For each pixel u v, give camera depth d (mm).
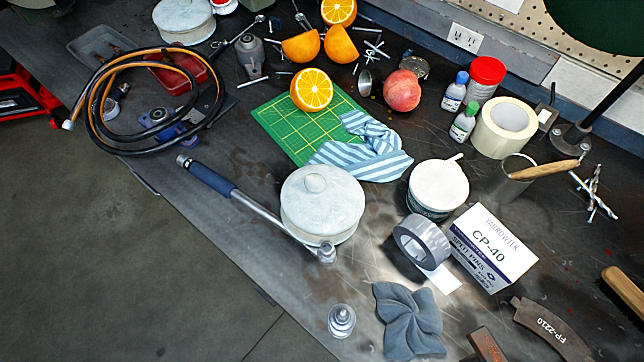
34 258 1602
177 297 1512
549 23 719
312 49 868
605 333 600
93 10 1049
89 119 817
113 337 1435
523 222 702
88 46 957
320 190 629
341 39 845
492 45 800
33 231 1667
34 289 1532
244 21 1017
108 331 1446
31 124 1989
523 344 592
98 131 822
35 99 1841
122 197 1754
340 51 859
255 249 678
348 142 799
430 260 598
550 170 611
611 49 290
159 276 1557
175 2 947
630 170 760
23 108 1878
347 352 588
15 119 2008
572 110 805
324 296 634
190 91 883
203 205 725
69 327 1455
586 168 763
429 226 591
